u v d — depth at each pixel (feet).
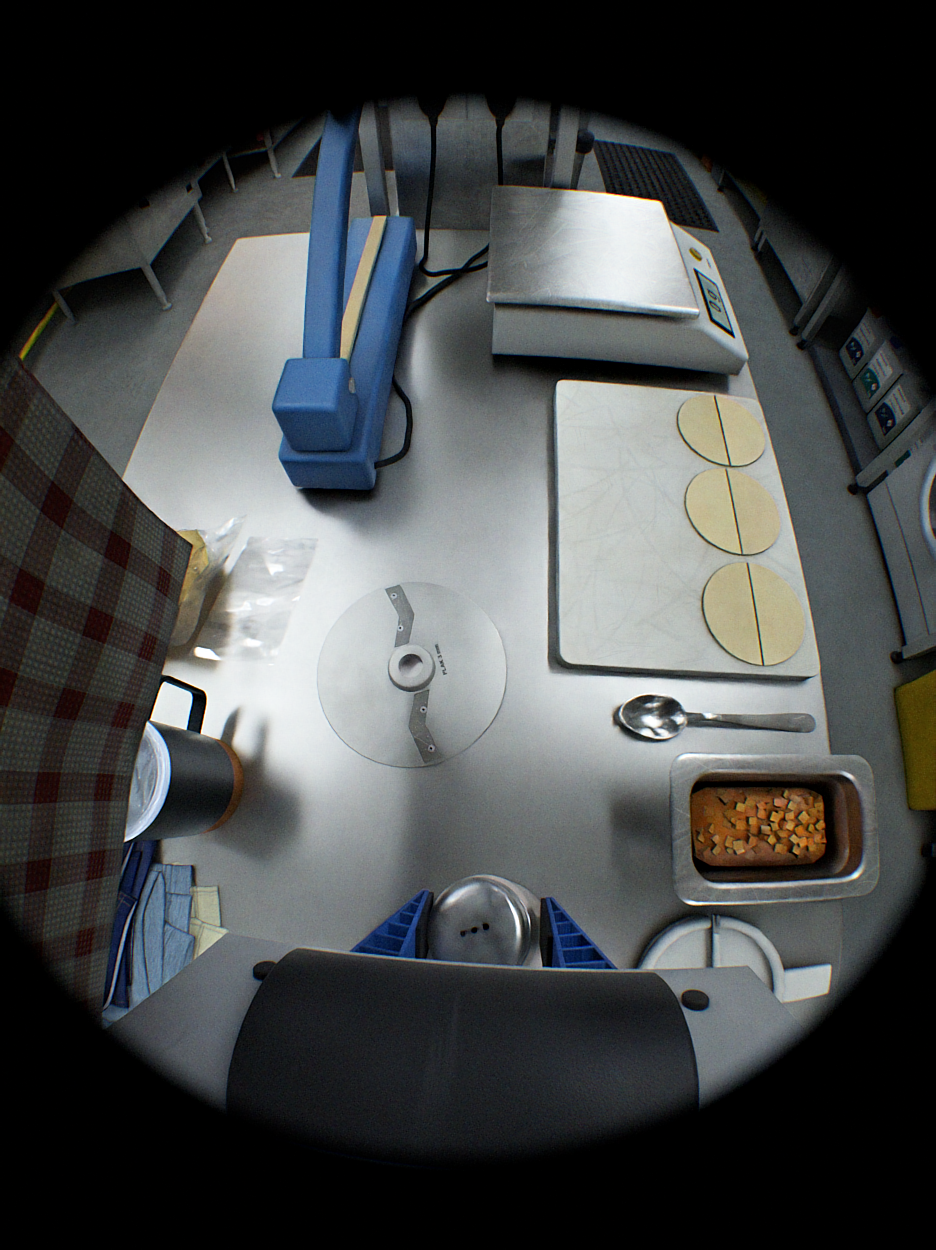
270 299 2.005
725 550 1.454
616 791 1.281
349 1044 0.203
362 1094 0.185
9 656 0.448
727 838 1.091
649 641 1.364
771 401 5.575
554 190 1.786
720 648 1.354
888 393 4.906
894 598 4.635
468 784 1.294
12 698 0.450
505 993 0.232
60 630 0.519
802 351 5.930
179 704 1.379
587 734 1.335
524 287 1.535
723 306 1.727
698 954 1.121
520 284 1.541
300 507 1.607
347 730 1.328
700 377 1.801
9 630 0.449
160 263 6.895
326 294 1.294
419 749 1.303
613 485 1.549
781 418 5.478
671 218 7.035
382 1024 0.212
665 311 1.514
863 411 5.412
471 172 1.915
